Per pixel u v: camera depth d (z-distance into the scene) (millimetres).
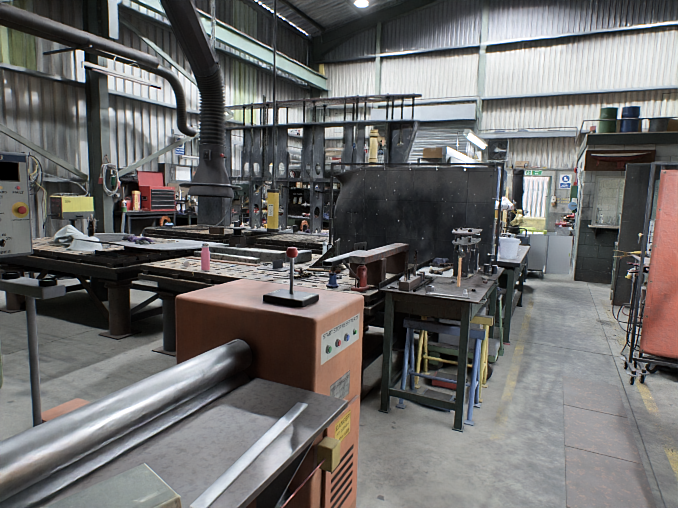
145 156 9414
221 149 3204
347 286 3270
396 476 2362
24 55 7207
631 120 7746
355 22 13943
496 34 12341
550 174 11907
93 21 7737
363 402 3186
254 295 1624
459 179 4317
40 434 869
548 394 3409
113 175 7993
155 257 4571
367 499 2177
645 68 10956
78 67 7973
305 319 1366
